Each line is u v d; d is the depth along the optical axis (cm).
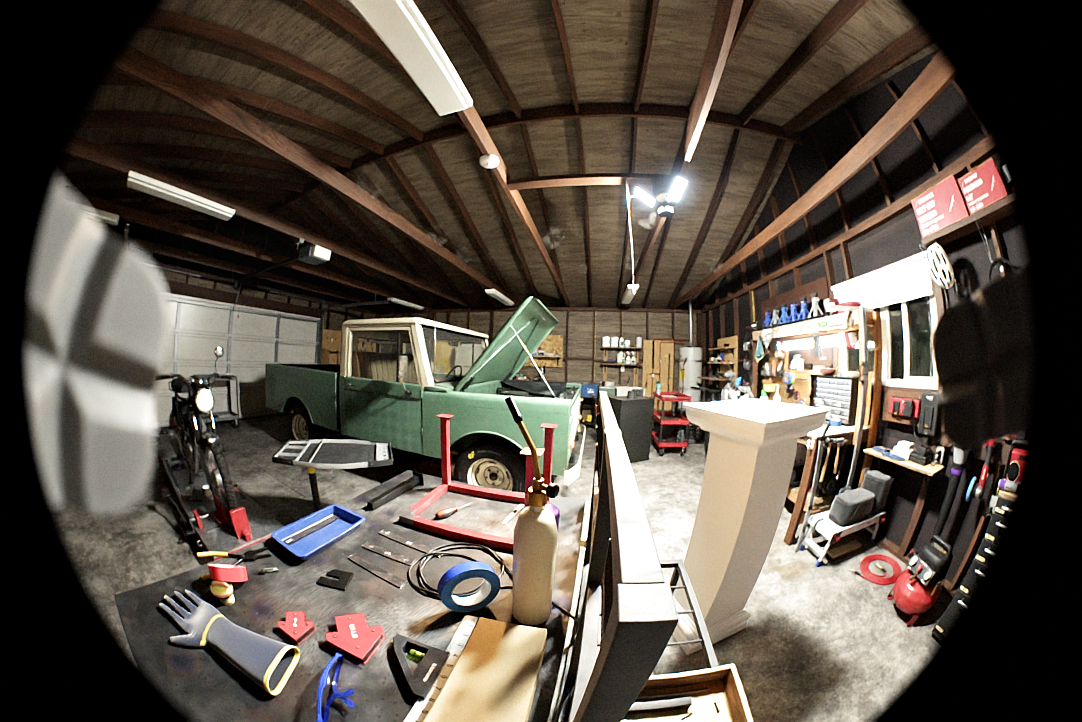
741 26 67.4
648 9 84.8
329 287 594.1
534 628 31.6
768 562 116.8
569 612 40.0
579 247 471.4
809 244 209.4
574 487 290.5
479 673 21.7
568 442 213.2
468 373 240.5
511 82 191.2
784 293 263.3
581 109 227.5
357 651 22.4
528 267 546.2
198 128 82.1
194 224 231.8
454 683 19.2
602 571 37.0
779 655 43.8
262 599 24.3
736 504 82.4
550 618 38.9
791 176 204.7
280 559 37.9
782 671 33.8
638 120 235.8
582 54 149.1
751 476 78.3
